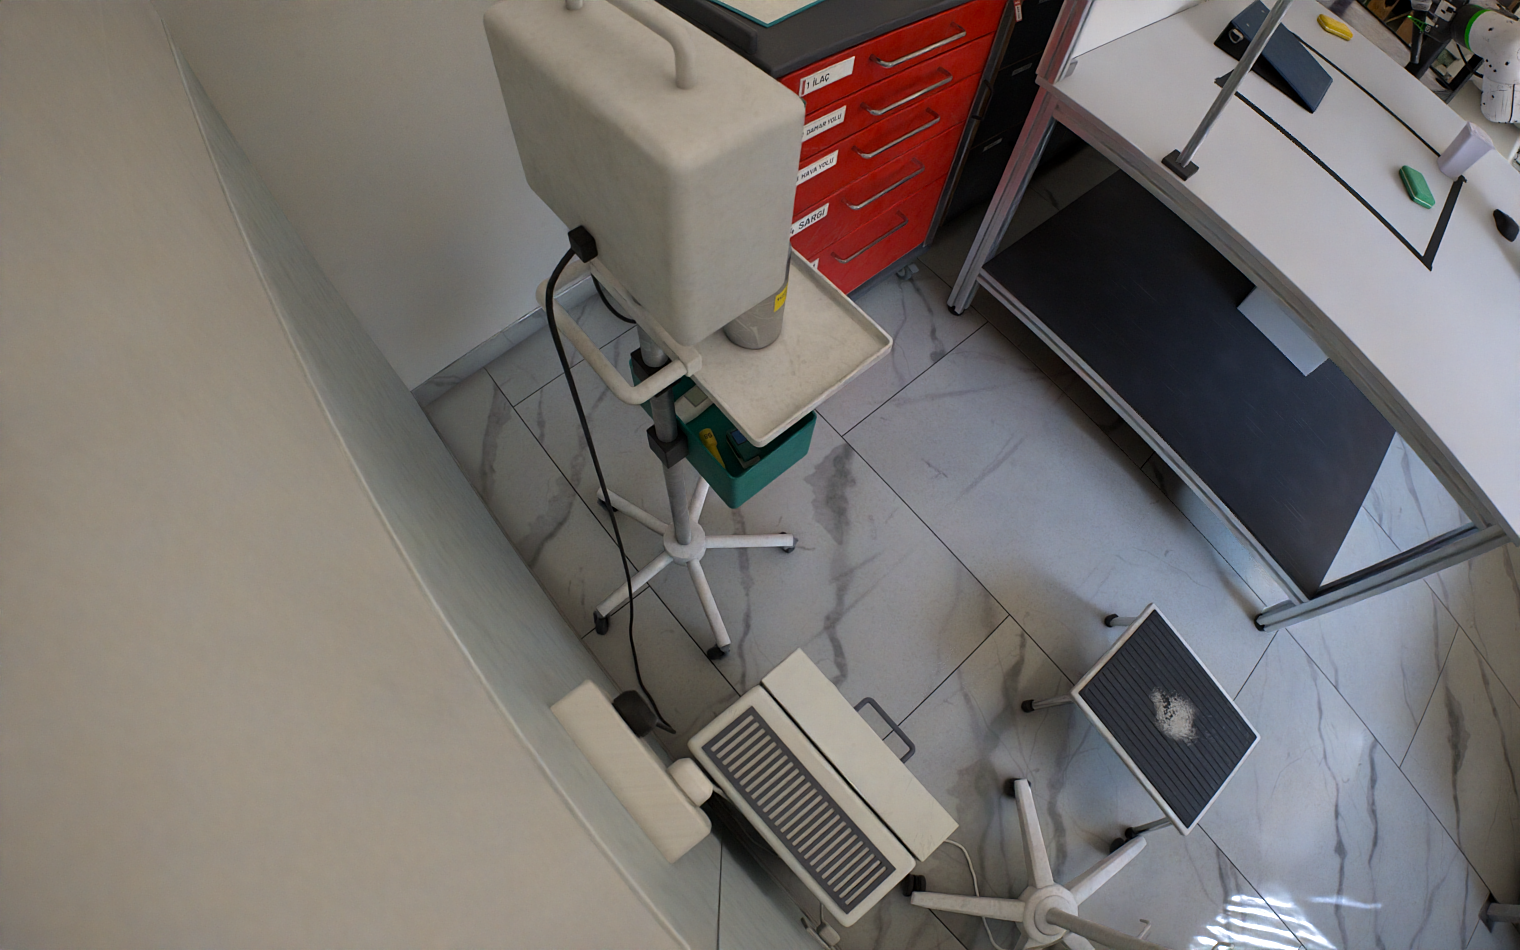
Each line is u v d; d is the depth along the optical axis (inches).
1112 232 69.68
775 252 21.49
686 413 43.29
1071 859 52.11
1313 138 48.10
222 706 4.59
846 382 32.73
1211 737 48.56
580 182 20.43
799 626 59.85
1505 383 38.34
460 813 7.86
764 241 20.54
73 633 3.31
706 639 58.96
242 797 4.06
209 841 3.40
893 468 66.54
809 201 48.55
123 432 5.45
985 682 58.45
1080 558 63.67
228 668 5.05
